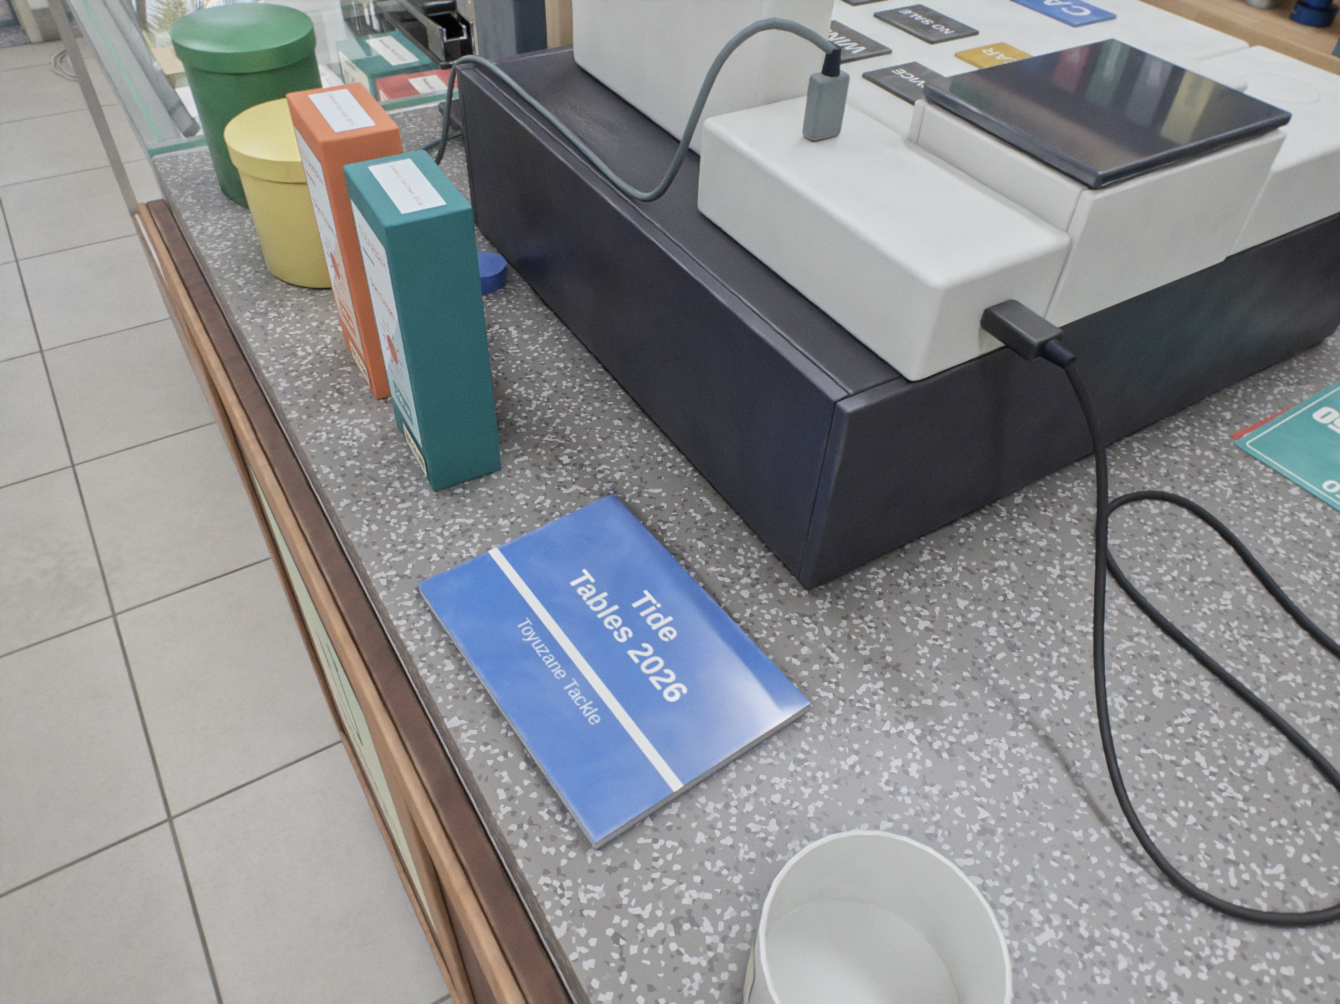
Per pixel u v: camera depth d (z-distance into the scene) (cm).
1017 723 38.0
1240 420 52.2
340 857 126.4
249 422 53.5
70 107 280.7
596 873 33.0
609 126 50.7
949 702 38.5
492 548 43.3
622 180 45.6
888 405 35.7
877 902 32.2
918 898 30.6
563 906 32.1
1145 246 38.7
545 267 54.7
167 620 152.2
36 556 160.4
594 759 35.4
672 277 42.3
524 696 37.2
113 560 160.4
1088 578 43.6
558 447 48.3
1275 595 43.1
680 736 36.2
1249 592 43.4
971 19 51.7
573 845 33.6
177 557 161.5
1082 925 32.4
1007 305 35.1
